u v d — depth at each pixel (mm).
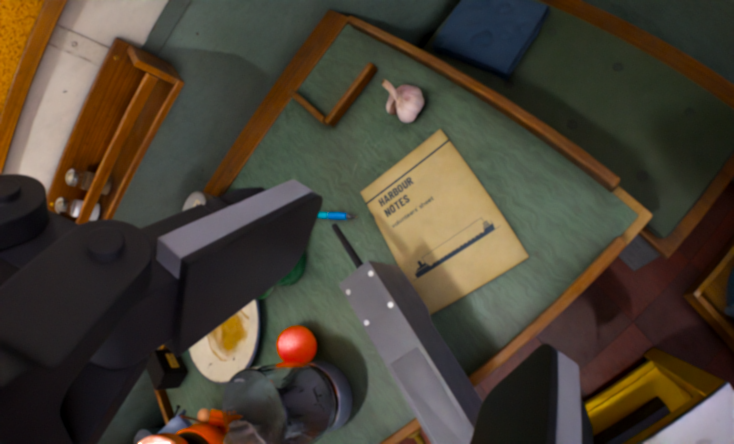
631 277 791
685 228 447
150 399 1451
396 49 538
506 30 654
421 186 483
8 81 462
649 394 616
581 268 342
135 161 599
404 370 345
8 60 442
